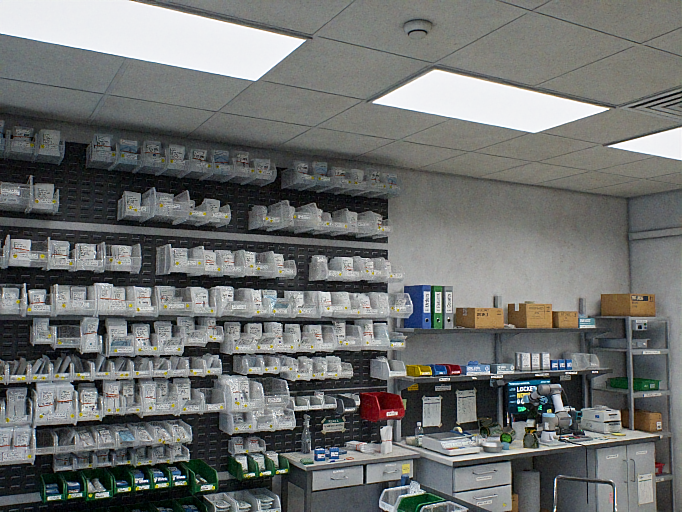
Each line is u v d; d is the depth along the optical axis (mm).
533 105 3596
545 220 5926
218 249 4446
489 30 2678
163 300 4127
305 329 4647
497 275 5612
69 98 3586
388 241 5108
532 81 3260
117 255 4000
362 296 4759
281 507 4483
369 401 4774
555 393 5077
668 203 6093
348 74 3187
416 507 2364
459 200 5472
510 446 4844
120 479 4034
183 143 4387
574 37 2738
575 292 6044
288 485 4573
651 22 2591
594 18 2561
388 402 4905
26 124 3938
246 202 4566
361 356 4917
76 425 3948
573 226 6092
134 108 3753
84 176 4068
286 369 4324
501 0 2421
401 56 2949
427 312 4895
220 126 4102
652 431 5833
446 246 5374
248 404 4081
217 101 3614
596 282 6186
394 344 4737
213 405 4075
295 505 4588
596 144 4442
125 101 3628
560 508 5299
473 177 5552
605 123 3964
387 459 4444
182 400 4167
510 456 4582
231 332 4365
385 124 4026
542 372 5371
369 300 4772
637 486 5211
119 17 2562
